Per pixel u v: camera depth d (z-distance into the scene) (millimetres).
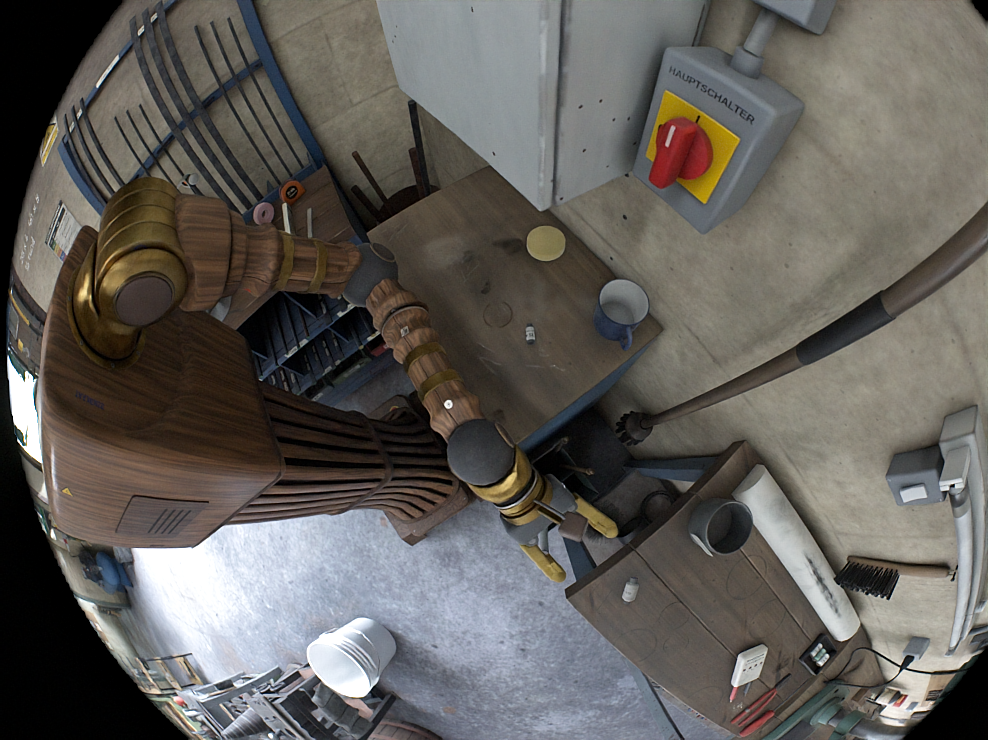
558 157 256
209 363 243
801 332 318
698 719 639
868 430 266
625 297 575
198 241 149
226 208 179
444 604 1061
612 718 788
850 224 198
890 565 232
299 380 1023
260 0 274
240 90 452
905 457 205
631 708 814
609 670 932
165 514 137
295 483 385
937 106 58
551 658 967
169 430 141
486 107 258
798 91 166
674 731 396
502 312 592
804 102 168
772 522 428
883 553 260
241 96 492
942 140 71
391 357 1344
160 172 405
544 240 629
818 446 364
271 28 387
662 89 208
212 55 299
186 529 182
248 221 725
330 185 761
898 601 202
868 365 241
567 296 607
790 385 374
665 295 532
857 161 159
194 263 149
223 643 628
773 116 151
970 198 69
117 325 90
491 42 183
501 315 590
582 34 154
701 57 171
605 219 547
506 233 660
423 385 344
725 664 344
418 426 1108
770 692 276
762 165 220
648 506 1061
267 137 633
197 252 150
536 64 169
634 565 447
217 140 488
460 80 259
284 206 694
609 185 478
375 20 598
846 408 292
